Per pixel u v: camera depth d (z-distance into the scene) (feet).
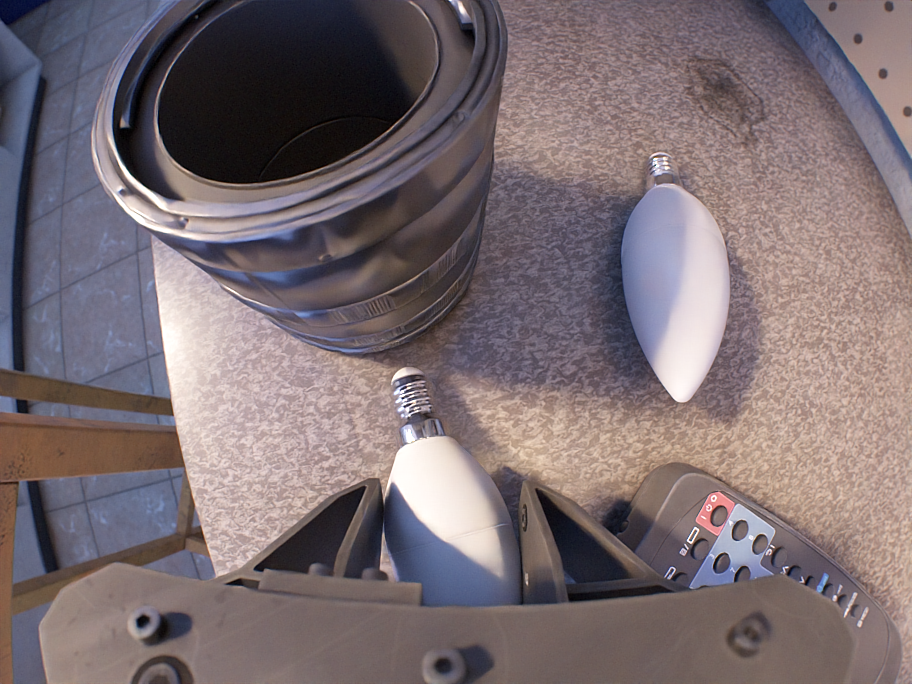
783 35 0.619
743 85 0.585
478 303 0.511
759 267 0.525
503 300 0.512
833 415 0.490
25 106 3.693
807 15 0.618
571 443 0.484
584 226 0.530
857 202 0.552
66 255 3.655
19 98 3.727
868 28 0.471
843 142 0.574
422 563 0.347
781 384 0.497
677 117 0.566
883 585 0.444
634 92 0.572
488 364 0.499
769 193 0.547
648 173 0.511
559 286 0.515
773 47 0.609
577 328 0.507
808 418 0.489
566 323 0.508
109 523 3.207
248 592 0.164
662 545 0.392
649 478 0.446
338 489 0.474
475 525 0.359
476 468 0.405
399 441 0.430
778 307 0.515
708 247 0.391
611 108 0.565
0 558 0.463
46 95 4.090
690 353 0.375
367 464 0.479
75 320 3.532
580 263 0.521
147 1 4.367
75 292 3.583
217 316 0.507
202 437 0.481
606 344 0.504
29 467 0.531
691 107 0.570
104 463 0.727
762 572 0.384
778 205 0.544
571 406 0.492
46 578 1.403
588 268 0.520
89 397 1.644
